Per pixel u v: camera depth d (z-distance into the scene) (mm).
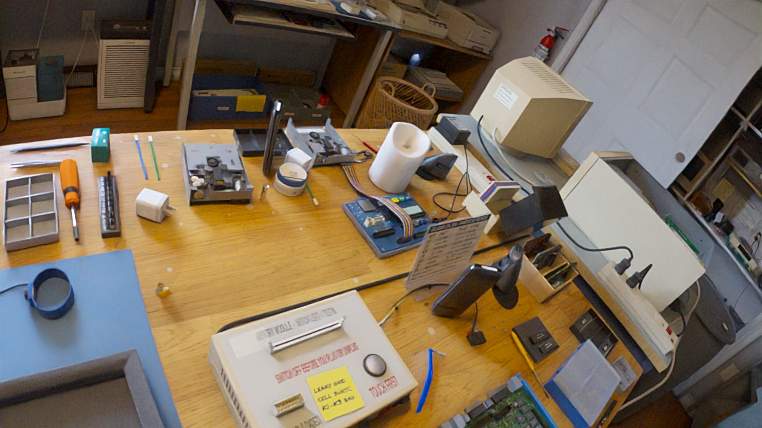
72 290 403
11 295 362
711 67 1612
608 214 938
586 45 2198
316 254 628
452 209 883
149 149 640
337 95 2645
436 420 496
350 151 841
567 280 840
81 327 388
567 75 2340
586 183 976
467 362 588
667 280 827
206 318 474
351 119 2431
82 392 316
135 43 1607
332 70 2656
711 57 1602
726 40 1505
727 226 2115
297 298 553
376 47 2141
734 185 2089
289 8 1635
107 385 334
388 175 802
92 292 424
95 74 1810
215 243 562
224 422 393
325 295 577
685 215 1043
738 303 2111
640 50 1936
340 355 441
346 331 468
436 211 852
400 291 642
